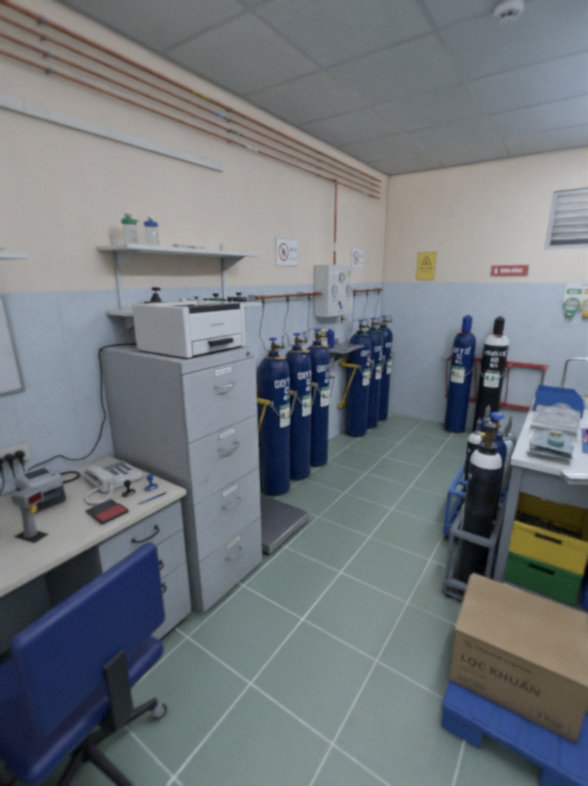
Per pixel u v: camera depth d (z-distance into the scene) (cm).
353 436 425.0
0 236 156.4
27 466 178.0
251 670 173.0
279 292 308.4
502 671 142.0
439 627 194.0
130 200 197.8
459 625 149.0
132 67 188.1
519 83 229.0
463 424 431.5
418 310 451.0
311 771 137.6
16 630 185.4
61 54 163.5
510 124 290.6
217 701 160.4
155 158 205.2
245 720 153.5
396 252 449.7
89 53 172.0
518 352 403.7
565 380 386.4
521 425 418.4
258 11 166.4
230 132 239.2
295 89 235.4
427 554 245.1
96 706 114.0
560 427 205.6
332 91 238.1
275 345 284.4
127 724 143.3
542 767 130.3
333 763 139.8
